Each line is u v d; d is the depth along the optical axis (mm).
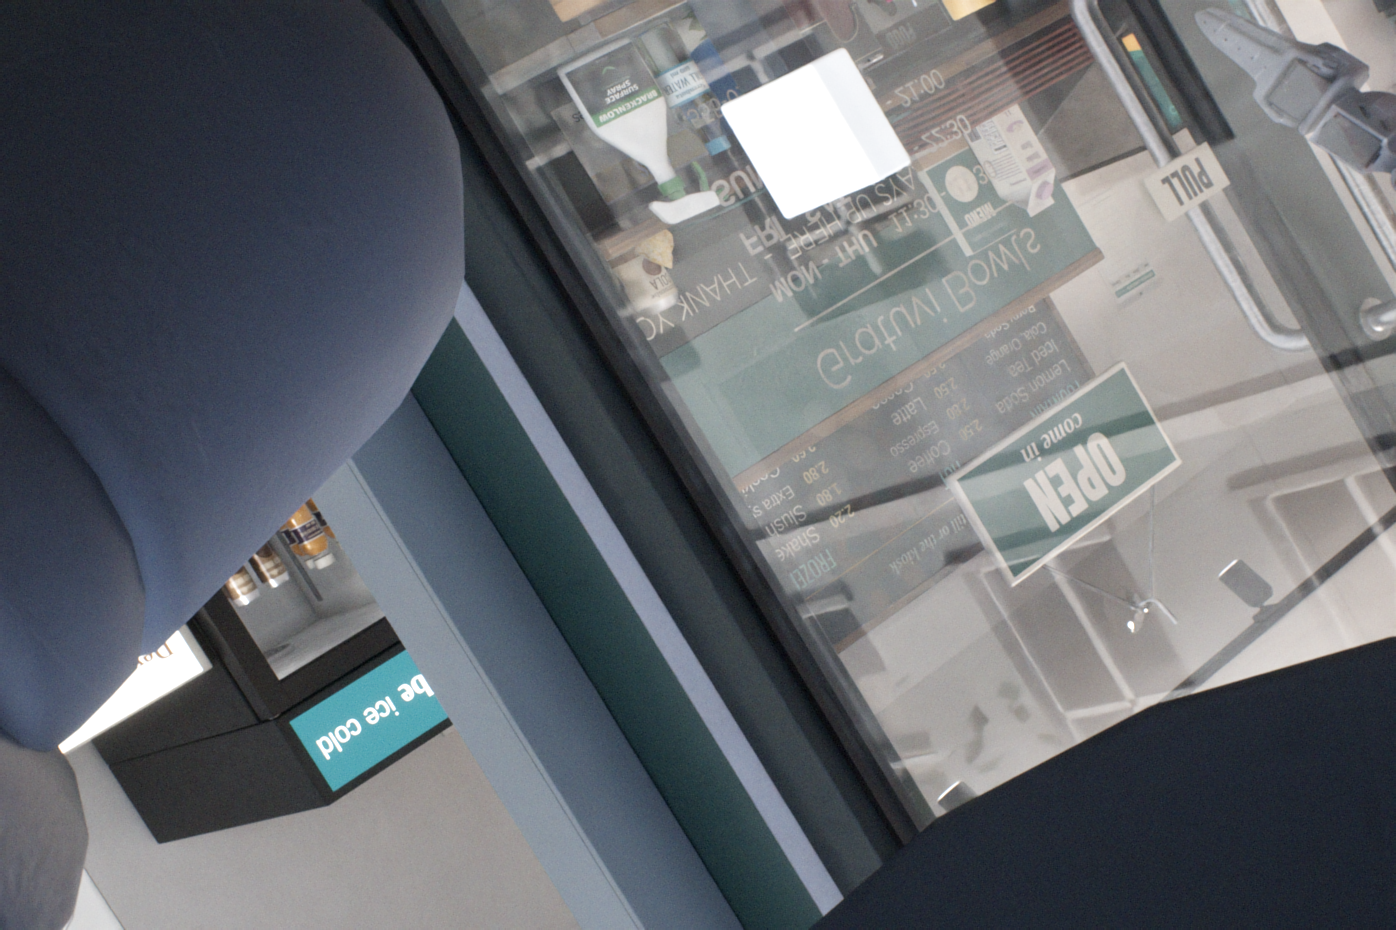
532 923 6336
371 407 78
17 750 71
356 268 74
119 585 70
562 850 1836
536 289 1735
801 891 1813
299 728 5335
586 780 1822
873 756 1794
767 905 1842
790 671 1779
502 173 1733
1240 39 1705
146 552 71
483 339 1765
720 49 1744
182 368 70
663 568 1778
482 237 1736
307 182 73
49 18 73
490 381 1764
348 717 5403
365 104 75
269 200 72
